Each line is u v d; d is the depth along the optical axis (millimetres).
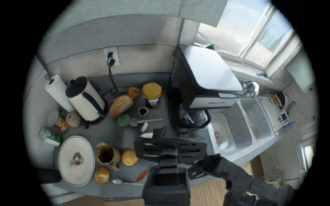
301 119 716
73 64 351
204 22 113
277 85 881
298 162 665
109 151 399
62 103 346
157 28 341
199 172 310
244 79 739
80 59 349
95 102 321
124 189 339
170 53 473
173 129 523
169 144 187
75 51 299
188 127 498
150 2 79
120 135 454
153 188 100
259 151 548
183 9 93
